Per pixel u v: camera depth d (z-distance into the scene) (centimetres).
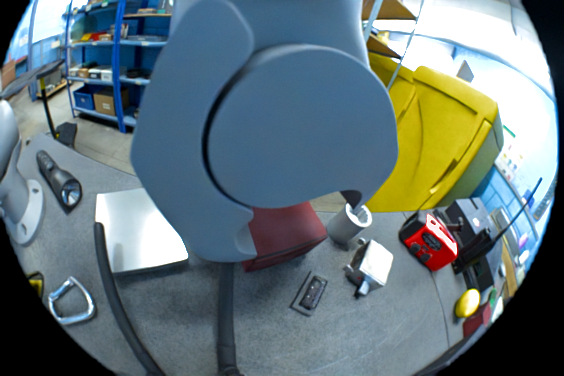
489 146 41.7
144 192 14.1
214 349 5.9
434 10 118.3
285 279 13.7
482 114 39.0
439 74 66.2
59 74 102.1
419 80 82.7
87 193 11.6
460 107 53.7
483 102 37.9
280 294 12.2
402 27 299.1
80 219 8.9
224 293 9.0
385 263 14.3
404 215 26.9
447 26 149.9
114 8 73.6
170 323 6.6
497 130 35.9
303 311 10.6
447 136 61.7
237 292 11.4
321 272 15.1
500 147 46.0
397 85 132.9
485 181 66.2
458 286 10.9
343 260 16.9
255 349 6.8
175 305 8.3
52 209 6.5
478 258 10.2
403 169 91.5
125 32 82.6
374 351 5.9
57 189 7.1
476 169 50.9
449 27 147.3
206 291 10.6
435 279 13.8
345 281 14.4
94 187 12.8
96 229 6.9
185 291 9.8
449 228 16.8
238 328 8.4
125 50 102.1
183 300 9.0
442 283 12.8
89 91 109.9
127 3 74.5
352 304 11.9
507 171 78.7
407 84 125.2
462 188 59.1
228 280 9.8
